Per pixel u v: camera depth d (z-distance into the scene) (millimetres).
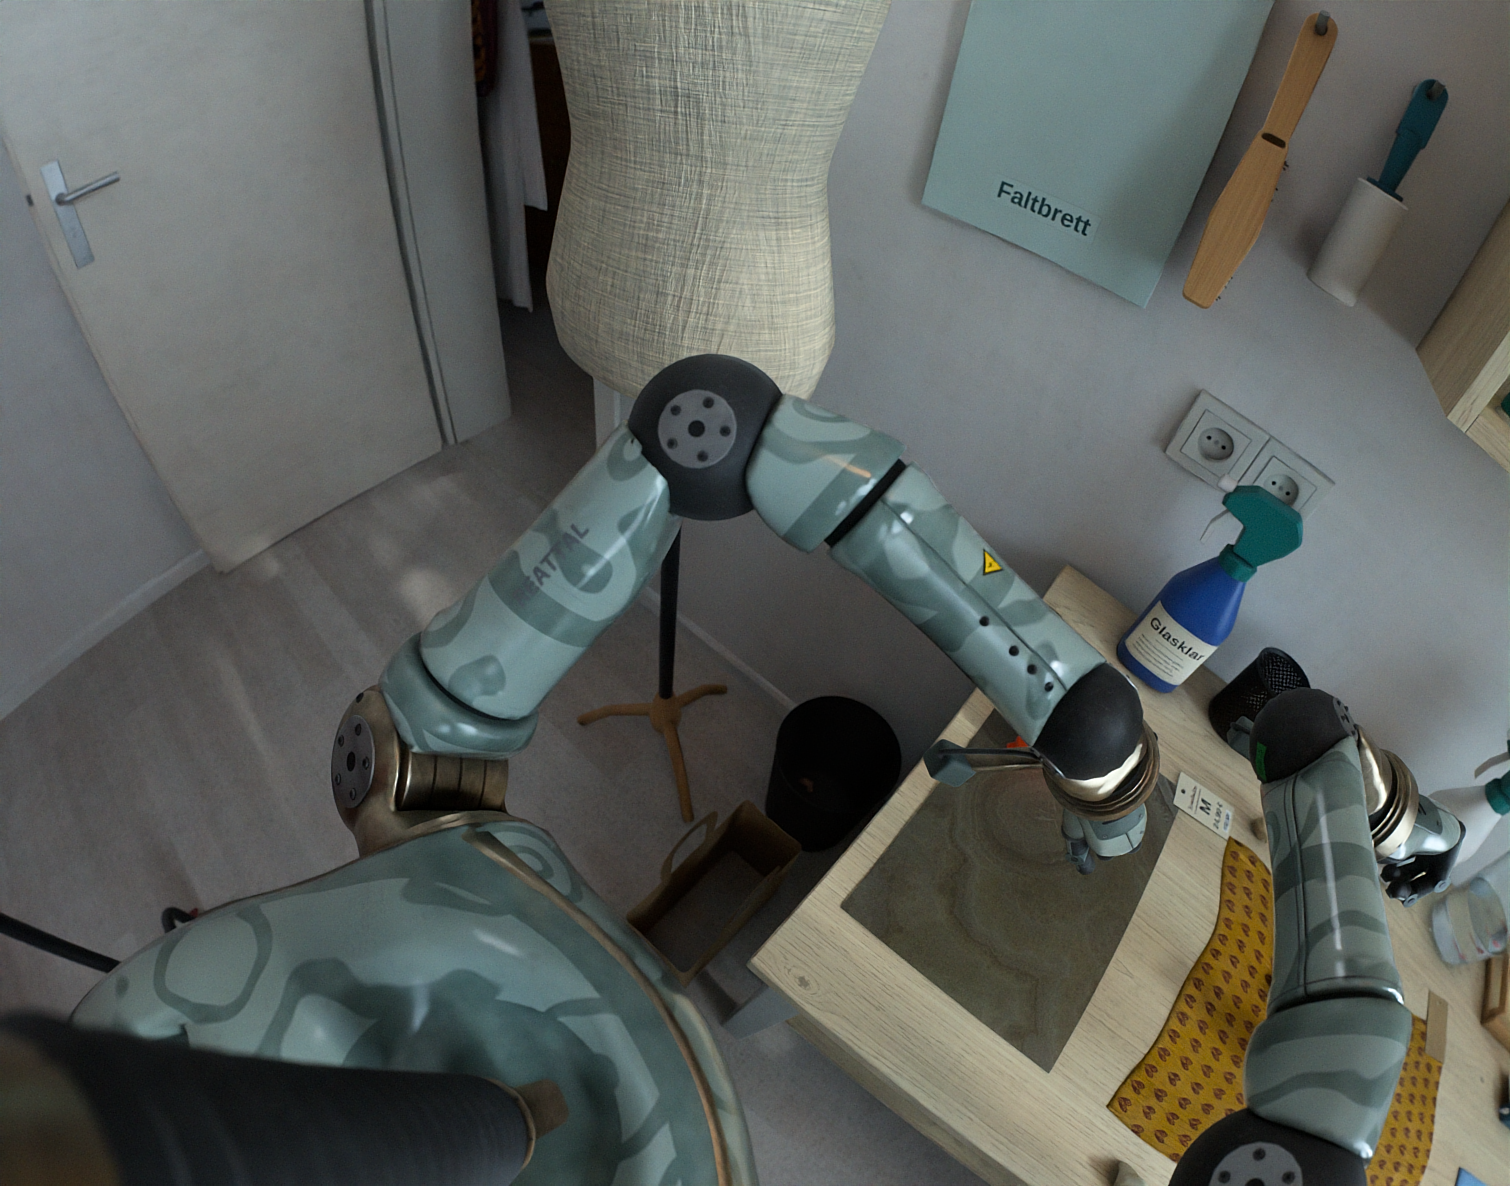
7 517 1047
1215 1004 471
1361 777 218
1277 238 418
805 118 411
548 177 2348
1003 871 541
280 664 1458
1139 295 535
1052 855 552
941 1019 464
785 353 561
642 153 451
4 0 408
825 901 517
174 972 189
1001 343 689
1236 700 617
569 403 2160
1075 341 626
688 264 503
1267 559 520
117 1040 52
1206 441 581
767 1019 762
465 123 1300
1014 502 806
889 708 1248
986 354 711
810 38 350
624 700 1507
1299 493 527
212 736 1321
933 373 777
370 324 1497
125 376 1072
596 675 1539
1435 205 295
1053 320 629
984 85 498
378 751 291
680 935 1212
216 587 1573
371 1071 118
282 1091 71
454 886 238
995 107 507
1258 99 352
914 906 518
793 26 341
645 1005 230
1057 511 768
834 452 249
